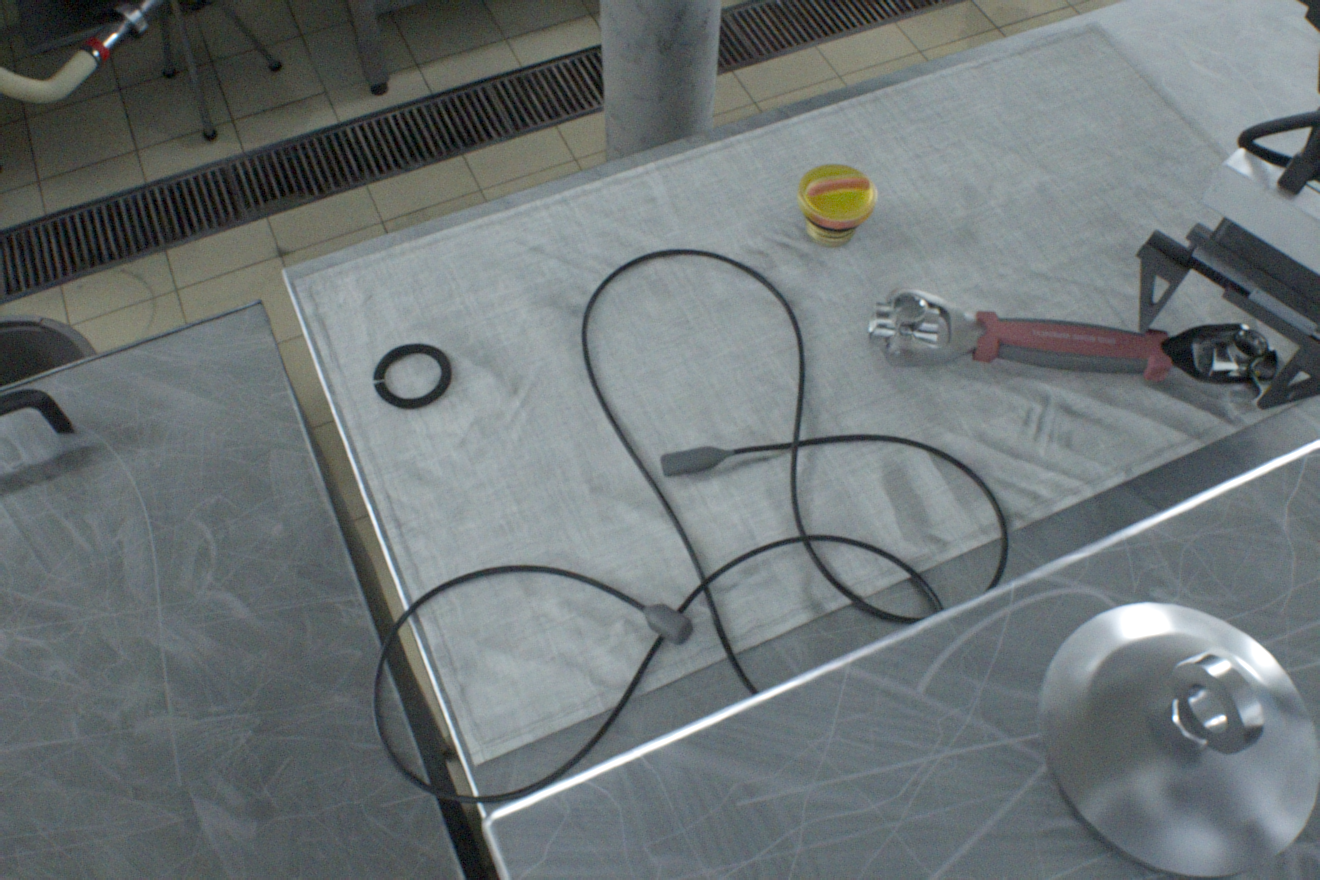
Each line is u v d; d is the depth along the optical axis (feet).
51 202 6.654
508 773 1.982
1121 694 0.676
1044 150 2.763
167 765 2.006
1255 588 0.734
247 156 6.843
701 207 2.660
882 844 0.651
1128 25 3.014
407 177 6.747
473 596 2.152
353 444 2.328
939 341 2.462
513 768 1.987
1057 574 0.740
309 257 6.428
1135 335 2.365
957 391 2.395
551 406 2.373
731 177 2.710
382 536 2.221
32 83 5.794
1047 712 0.681
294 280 2.546
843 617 2.135
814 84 7.169
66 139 6.926
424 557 2.194
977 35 7.425
